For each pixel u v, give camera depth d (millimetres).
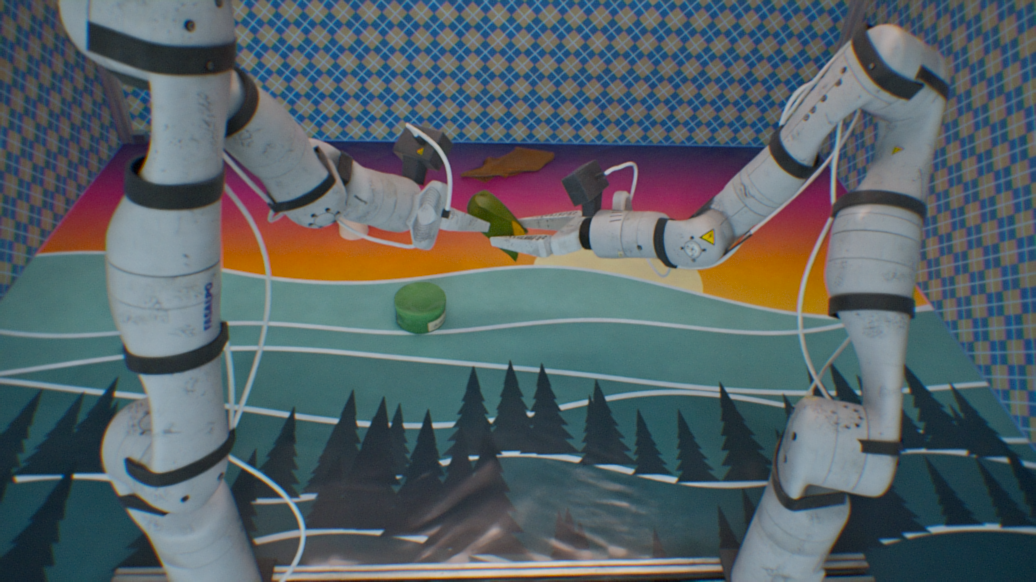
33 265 1455
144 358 631
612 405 1229
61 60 1567
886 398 750
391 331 1348
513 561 1001
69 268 1452
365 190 901
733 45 1787
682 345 1350
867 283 766
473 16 1715
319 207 823
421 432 1168
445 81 1812
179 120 551
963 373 1320
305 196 800
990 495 1114
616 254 1112
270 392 1221
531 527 1043
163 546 770
